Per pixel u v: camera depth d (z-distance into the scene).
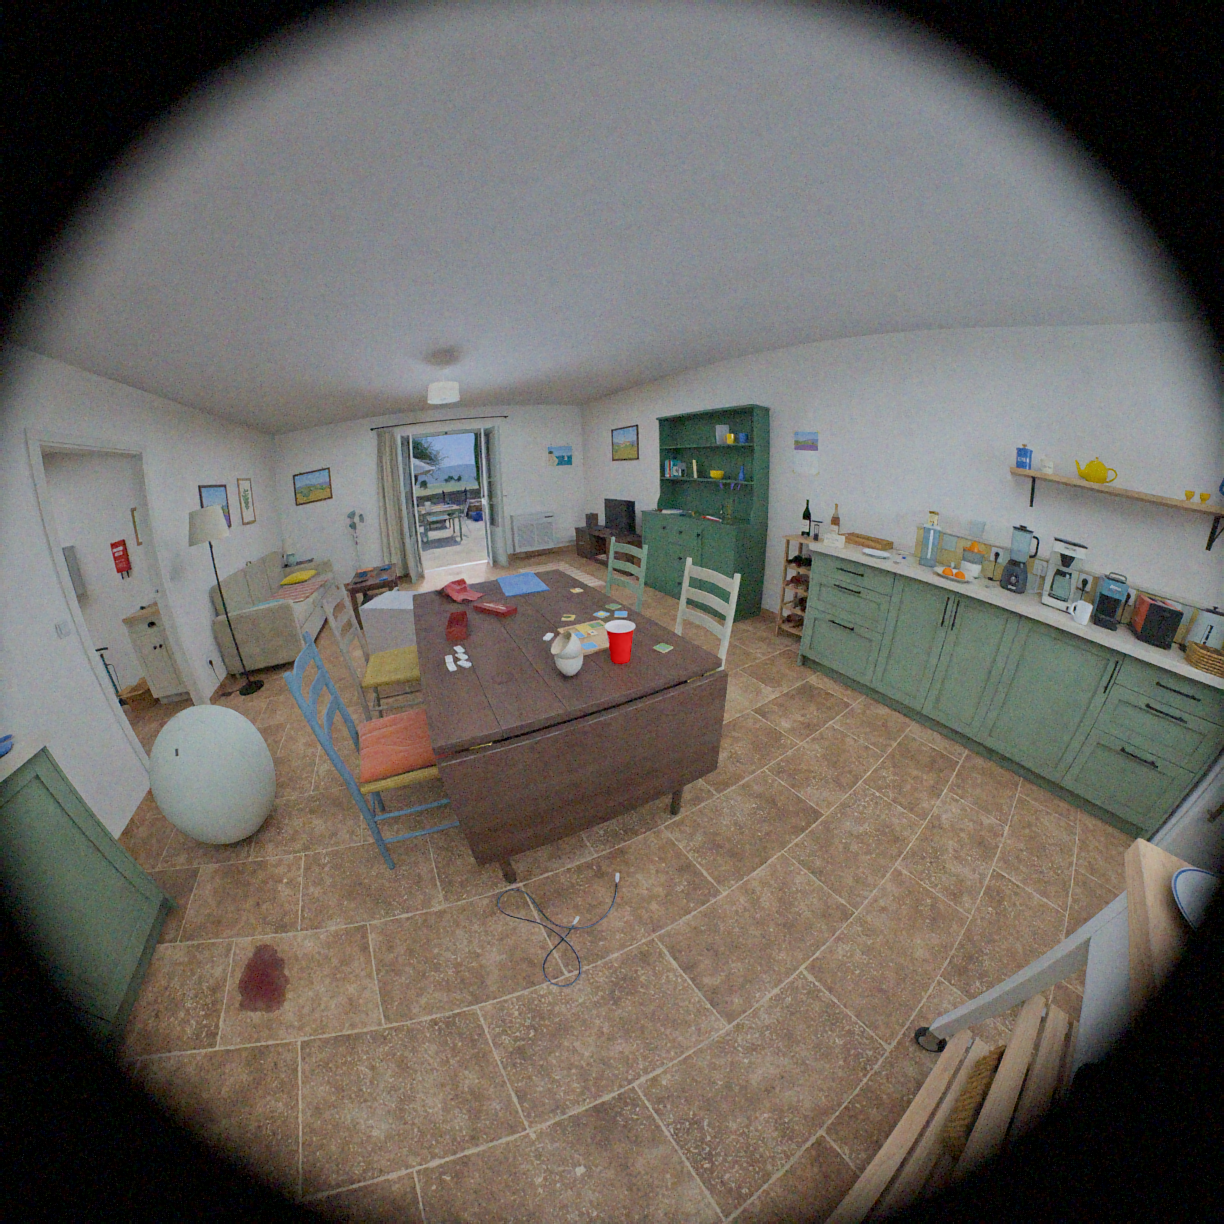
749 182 0.736
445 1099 0.405
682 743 1.194
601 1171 0.274
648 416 4.499
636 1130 0.368
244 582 2.728
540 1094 0.458
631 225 1.105
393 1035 0.546
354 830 1.296
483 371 3.377
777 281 1.479
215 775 0.892
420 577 5.385
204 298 0.744
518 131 0.527
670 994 0.755
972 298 0.962
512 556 6.257
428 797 1.555
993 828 0.979
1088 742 0.808
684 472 4.133
